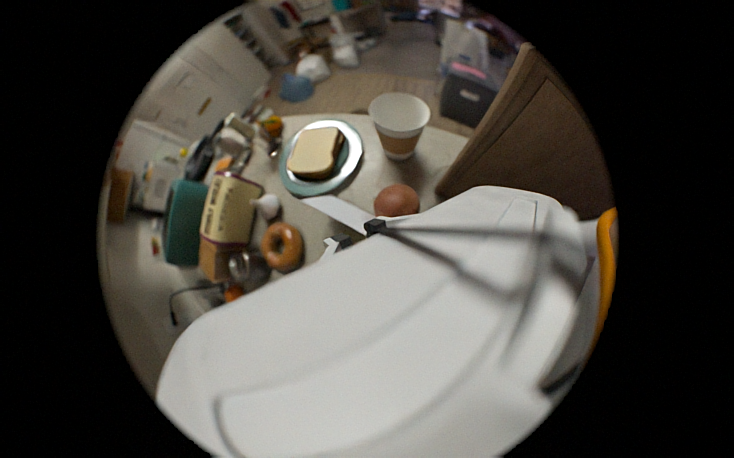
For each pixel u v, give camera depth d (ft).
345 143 0.964
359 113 4.162
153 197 1.302
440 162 0.864
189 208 0.805
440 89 3.583
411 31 3.773
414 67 3.788
